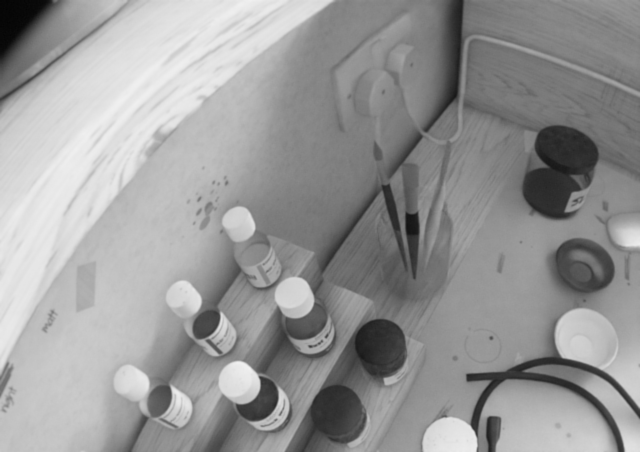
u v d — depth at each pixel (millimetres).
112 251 250
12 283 57
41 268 62
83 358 262
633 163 569
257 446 372
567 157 468
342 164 484
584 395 470
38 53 65
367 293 518
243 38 78
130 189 240
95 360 275
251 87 290
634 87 456
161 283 313
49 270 65
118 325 286
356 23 350
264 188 379
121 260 262
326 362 395
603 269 514
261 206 389
